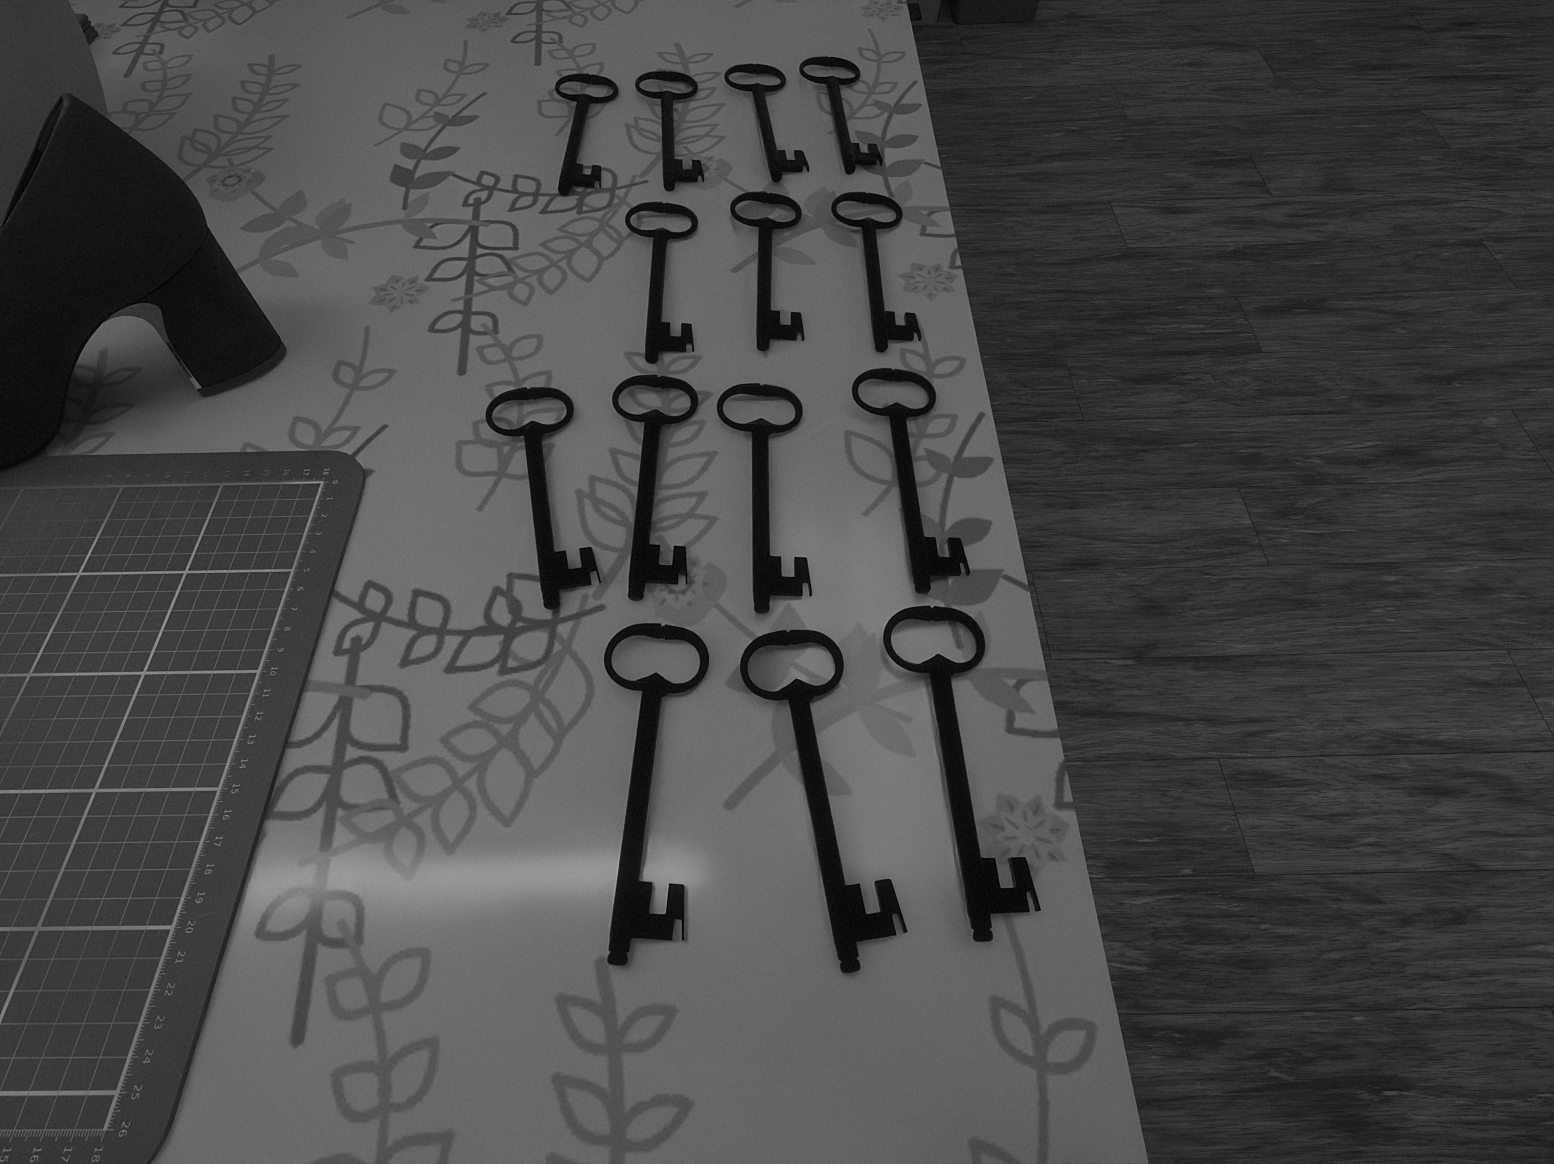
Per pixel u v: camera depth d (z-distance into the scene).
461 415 0.383
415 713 0.306
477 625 0.325
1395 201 1.607
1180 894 0.957
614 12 0.577
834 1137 0.235
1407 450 1.288
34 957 0.263
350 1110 0.242
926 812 0.283
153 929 0.267
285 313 0.423
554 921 0.267
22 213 0.300
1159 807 1.009
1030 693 0.305
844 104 0.511
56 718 0.306
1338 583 1.167
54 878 0.276
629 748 0.297
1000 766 0.290
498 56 0.550
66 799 0.290
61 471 0.368
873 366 0.393
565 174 0.466
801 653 0.315
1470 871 0.963
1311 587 1.164
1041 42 1.946
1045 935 0.262
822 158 0.482
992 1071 0.243
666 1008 0.253
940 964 0.258
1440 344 1.405
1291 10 1.996
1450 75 1.832
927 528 0.344
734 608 0.326
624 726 0.302
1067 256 1.546
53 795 0.291
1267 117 1.765
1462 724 1.055
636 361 0.399
